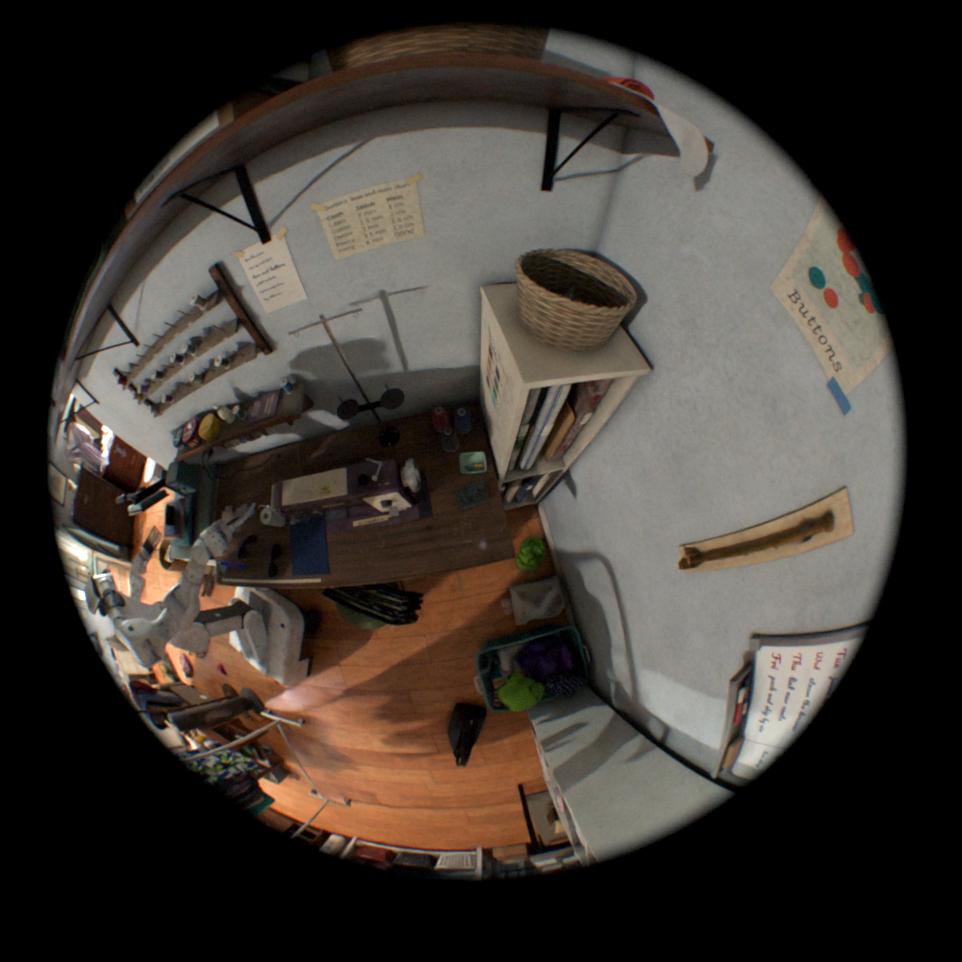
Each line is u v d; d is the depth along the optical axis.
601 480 0.849
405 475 0.724
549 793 0.597
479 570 1.504
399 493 0.724
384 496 0.708
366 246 0.436
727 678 0.238
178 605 0.369
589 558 1.022
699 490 0.421
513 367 0.493
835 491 0.105
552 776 0.557
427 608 1.401
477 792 0.723
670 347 0.429
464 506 0.905
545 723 0.771
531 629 1.326
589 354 0.494
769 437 0.239
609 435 0.753
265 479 0.934
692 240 0.258
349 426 1.048
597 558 0.947
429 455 0.987
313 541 0.838
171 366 0.400
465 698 1.145
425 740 0.977
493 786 0.759
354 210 0.348
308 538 0.842
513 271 0.587
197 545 0.502
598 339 0.454
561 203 0.410
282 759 0.611
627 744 0.424
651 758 0.285
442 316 0.683
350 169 0.259
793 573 0.168
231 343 0.498
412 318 0.664
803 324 0.122
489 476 0.954
